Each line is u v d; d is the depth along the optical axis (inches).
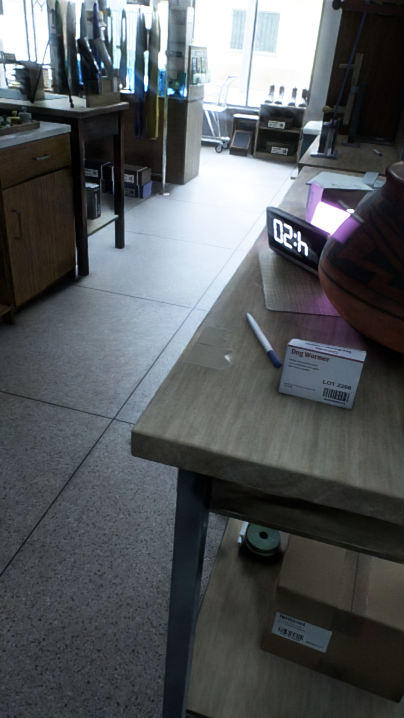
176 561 25.68
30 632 47.06
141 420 20.56
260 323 28.61
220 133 255.89
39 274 98.83
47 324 96.26
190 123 189.68
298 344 21.85
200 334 26.99
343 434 20.80
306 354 21.69
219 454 19.41
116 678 44.27
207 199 182.08
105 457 67.25
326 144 80.33
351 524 23.43
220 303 30.41
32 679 43.69
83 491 61.99
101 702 42.60
